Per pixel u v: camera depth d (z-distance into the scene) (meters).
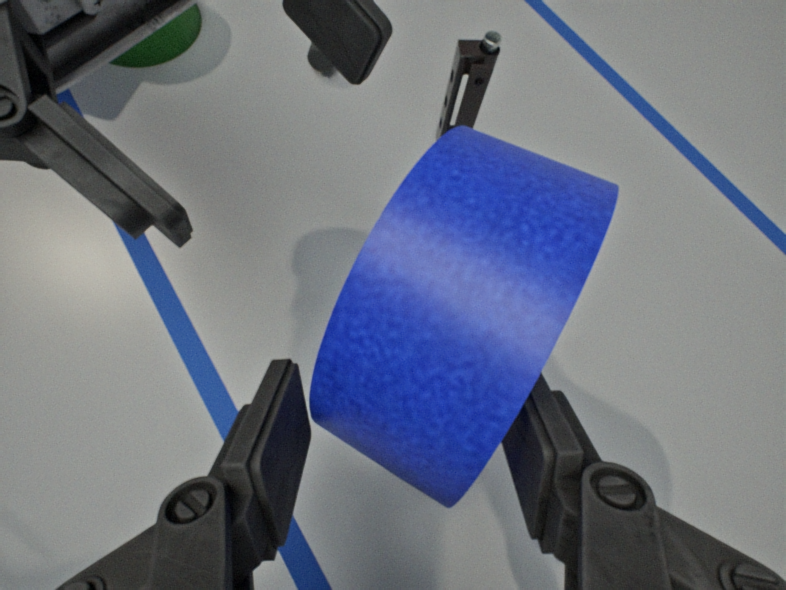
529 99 0.402
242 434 0.090
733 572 0.066
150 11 0.146
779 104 0.420
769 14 0.465
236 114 0.376
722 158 0.392
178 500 0.081
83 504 0.267
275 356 0.305
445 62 0.412
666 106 0.410
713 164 0.389
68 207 0.335
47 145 0.103
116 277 0.318
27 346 0.297
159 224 0.111
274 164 0.360
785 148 0.401
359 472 0.283
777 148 0.400
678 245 0.357
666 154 0.390
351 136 0.375
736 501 0.291
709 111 0.411
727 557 0.068
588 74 0.418
